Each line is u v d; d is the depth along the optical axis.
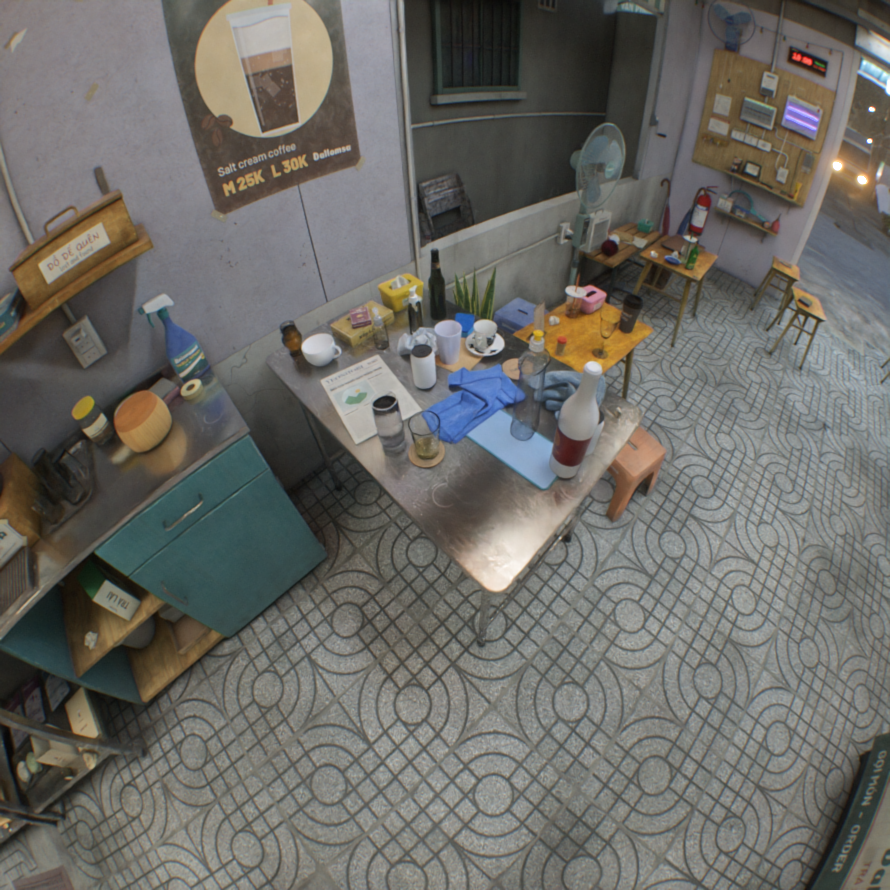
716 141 2.546
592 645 1.277
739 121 2.289
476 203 2.753
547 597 1.399
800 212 2.353
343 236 1.260
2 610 0.508
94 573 0.810
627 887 0.754
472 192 2.659
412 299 1.103
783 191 2.320
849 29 0.980
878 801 0.529
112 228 0.570
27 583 0.563
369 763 1.047
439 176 2.368
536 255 2.205
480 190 2.702
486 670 1.240
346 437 0.936
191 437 0.869
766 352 2.393
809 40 1.351
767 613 1.279
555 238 2.252
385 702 1.174
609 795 0.958
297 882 0.775
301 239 1.151
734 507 1.605
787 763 0.902
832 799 0.747
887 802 0.483
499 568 0.719
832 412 2.005
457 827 0.925
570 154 3.192
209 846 0.799
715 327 2.567
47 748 0.680
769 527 1.525
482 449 0.904
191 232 0.877
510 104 2.379
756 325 2.624
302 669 1.234
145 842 0.740
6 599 0.525
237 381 1.252
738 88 2.104
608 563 1.474
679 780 0.955
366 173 1.177
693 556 1.469
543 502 0.809
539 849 0.870
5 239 0.463
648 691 1.158
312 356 1.059
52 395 0.755
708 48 2.050
